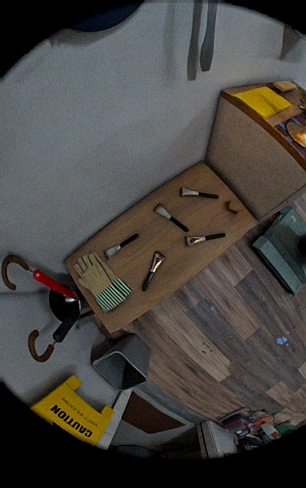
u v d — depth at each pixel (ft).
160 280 2.239
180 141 1.880
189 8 0.291
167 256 2.313
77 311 2.175
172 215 2.442
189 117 1.568
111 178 1.660
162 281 2.237
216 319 3.588
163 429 2.488
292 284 3.344
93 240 2.341
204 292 3.735
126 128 1.222
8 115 0.395
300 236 3.182
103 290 2.110
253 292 3.733
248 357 3.318
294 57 1.013
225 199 2.513
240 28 0.543
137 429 2.441
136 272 2.256
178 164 2.343
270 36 0.622
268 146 1.475
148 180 2.199
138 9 0.226
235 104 1.402
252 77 1.339
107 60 0.564
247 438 1.557
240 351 3.371
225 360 3.316
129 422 2.535
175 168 2.390
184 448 1.987
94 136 1.074
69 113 0.751
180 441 2.227
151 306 2.156
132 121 1.193
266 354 3.315
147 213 2.443
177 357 3.345
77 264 2.195
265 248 3.535
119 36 0.420
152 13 0.298
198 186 2.551
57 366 1.456
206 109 1.585
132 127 1.254
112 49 0.499
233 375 3.185
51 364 1.383
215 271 3.846
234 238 2.383
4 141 0.501
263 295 3.713
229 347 3.408
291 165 1.374
